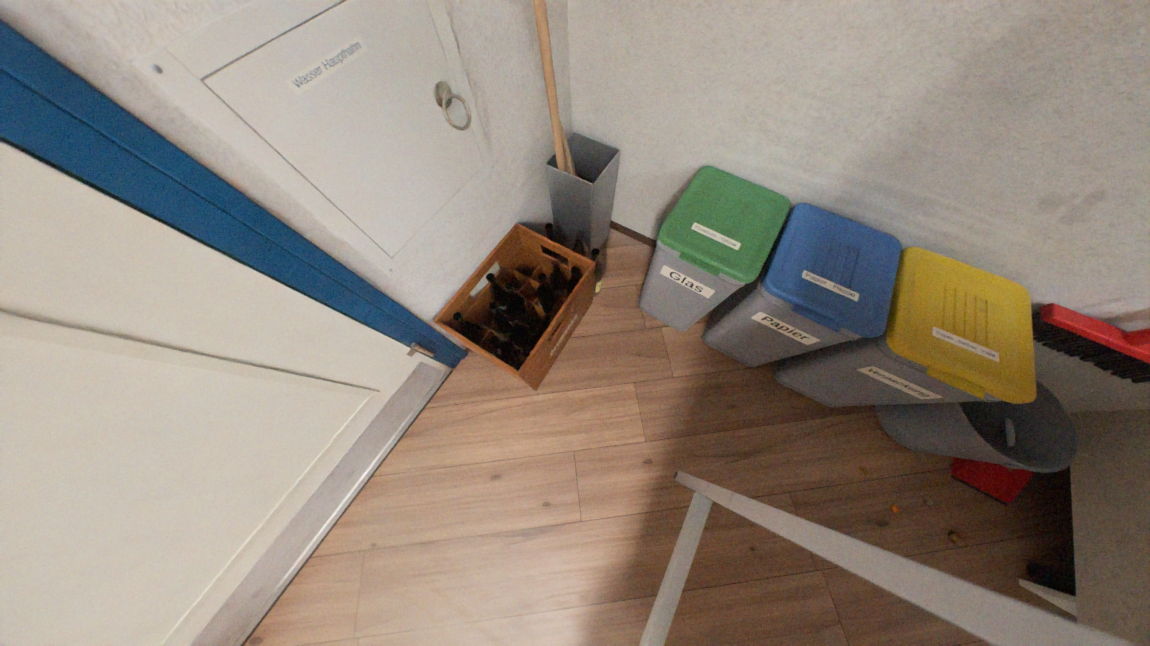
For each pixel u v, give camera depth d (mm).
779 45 540
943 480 848
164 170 280
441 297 777
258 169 353
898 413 848
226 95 302
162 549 450
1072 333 641
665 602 585
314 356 524
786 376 913
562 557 789
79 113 230
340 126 401
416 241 611
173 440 397
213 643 632
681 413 934
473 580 771
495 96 613
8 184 222
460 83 526
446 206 637
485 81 574
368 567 785
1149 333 560
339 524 825
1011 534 793
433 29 445
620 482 859
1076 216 514
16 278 243
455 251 738
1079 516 716
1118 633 596
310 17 327
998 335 569
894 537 795
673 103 718
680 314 935
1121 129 421
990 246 614
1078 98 420
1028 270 612
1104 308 595
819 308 598
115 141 251
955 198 582
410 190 543
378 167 472
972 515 812
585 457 887
